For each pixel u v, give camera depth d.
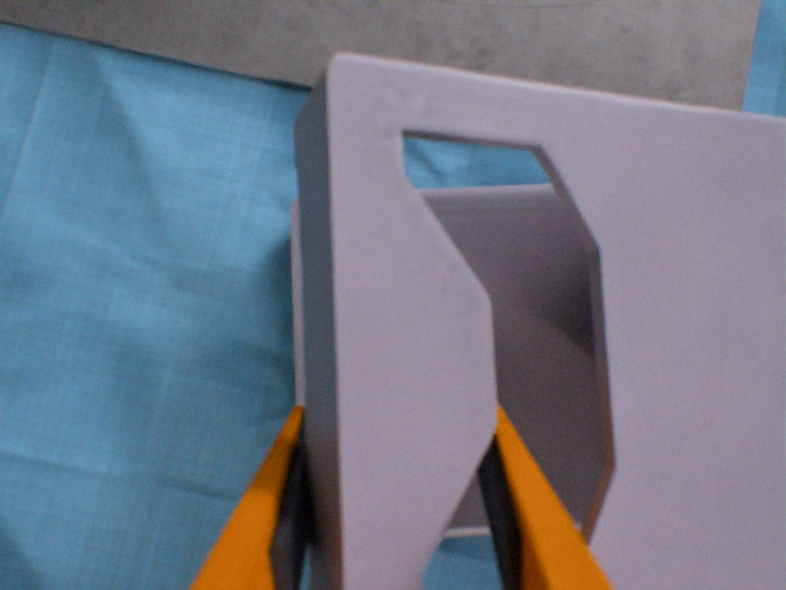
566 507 0.130
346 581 0.072
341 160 0.077
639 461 0.091
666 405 0.094
